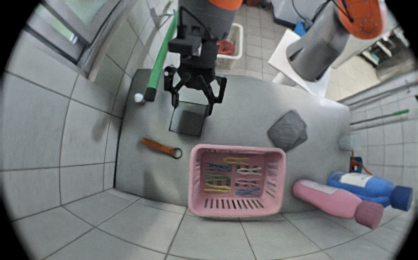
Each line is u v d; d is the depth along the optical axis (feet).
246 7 4.653
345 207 0.538
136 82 1.254
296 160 1.186
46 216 0.359
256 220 1.013
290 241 0.669
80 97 0.682
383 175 1.491
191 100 1.234
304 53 1.346
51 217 0.380
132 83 1.325
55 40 0.429
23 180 0.276
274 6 4.146
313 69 1.411
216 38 0.601
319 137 1.210
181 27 0.422
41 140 0.411
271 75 4.259
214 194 1.142
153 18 1.278
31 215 0.301
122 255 0.411
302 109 1.237
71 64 0.585
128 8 0.863
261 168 1.131
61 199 0.537
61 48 0.507
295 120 1.104
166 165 1.176
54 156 0.510
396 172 1.171
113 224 0.615
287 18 4.060
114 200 0.921
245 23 4.512
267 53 4.356
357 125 2.437
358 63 4.515
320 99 1.253
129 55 1.129
